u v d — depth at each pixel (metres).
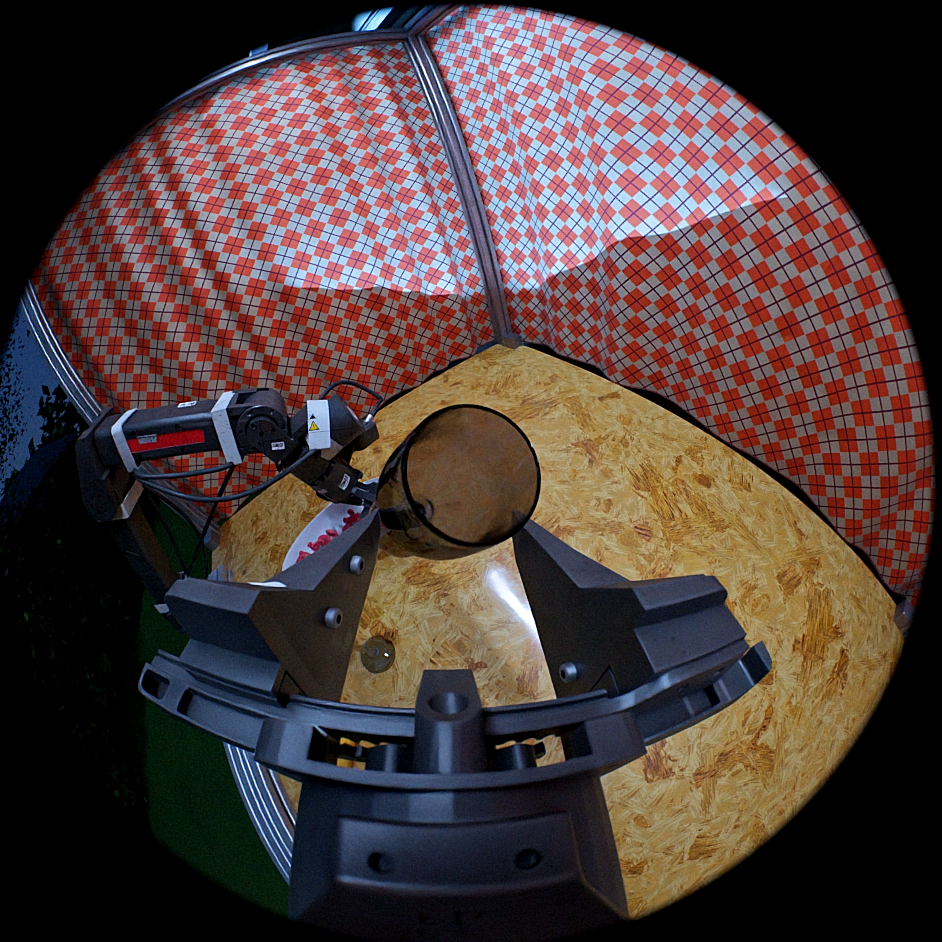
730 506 0.373
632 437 0.522
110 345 0.308
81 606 1.137
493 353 0.854
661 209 0.293
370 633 0.415
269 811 0.197
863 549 0.191
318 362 0.663
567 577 0.078
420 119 0.376
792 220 0.116
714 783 0.144
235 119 0.176
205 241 0.339
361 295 0.624
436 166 0.489
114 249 0.197
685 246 0.311
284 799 0.228
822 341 0.184
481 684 0.334
